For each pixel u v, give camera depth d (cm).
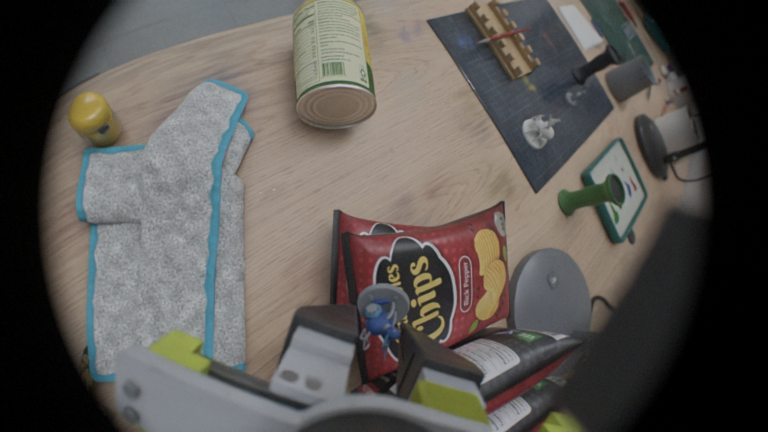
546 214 42.3
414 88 36.9
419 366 11.4
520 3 53.3
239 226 24.2
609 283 46.0
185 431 7.6
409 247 21.3
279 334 24.9
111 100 22.9
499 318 26.7
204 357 9.9
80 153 21.1
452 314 22.9
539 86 48.5
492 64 44.3
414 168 34.3
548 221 42.1
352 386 26.3
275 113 28.9
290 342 11.0
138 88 24.0
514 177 41.0
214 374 9.5
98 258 20.1
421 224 33.0
